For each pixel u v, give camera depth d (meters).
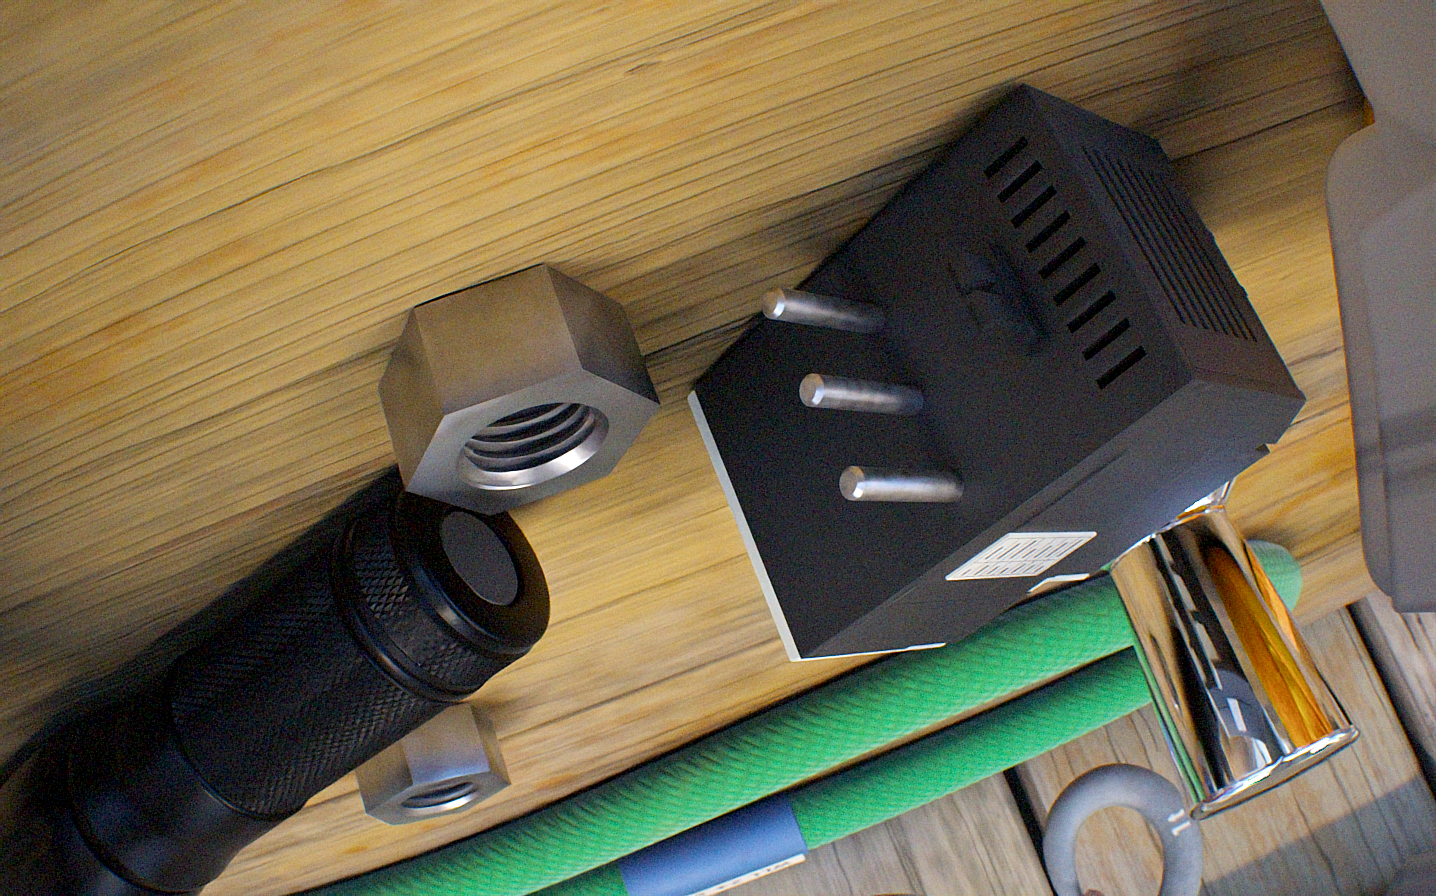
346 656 0.201
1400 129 0.059
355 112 0.142
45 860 0.225
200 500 0.197
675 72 0.153
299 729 0.207
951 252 0.182
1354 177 0.066
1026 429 0.172
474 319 0.174
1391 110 0.059
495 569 0.209
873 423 0.190
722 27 0.149
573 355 0.171
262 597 0.215
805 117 0.168
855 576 0.192
